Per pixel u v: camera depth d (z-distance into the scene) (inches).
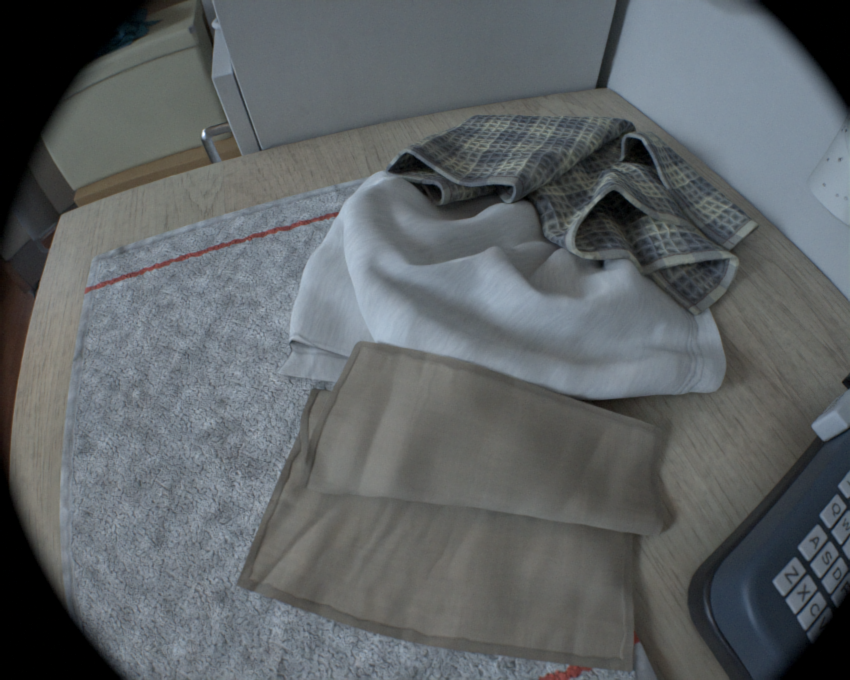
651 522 6.79
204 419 7.86
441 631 5.93
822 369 8.79
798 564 4.89
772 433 7.93
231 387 8.26
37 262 44.64
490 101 15.38
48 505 6.88
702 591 5.88
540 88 15.64
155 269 10.12
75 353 8.67
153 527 6.69
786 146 10.52
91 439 7.54
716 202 11.29
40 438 7.65
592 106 15.27
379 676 5.63
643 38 13.88
